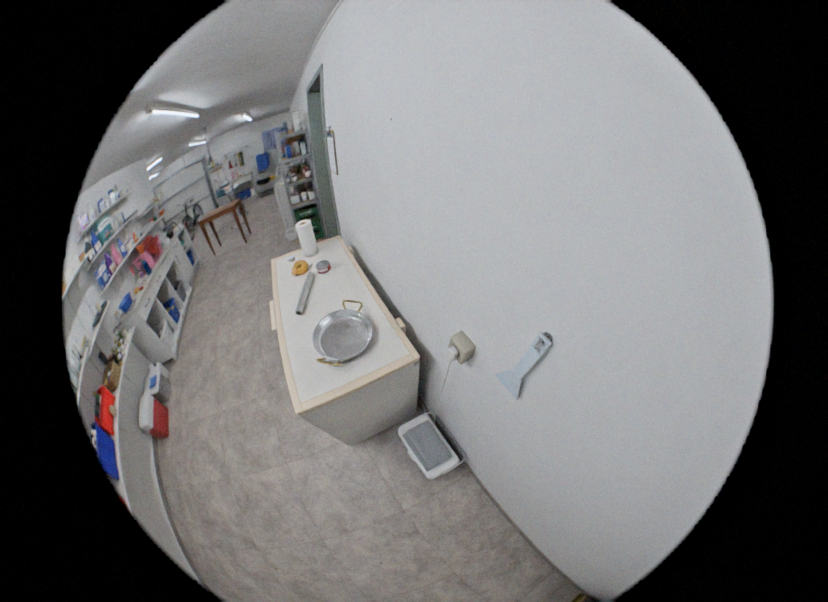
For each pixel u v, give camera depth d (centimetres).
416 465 120.2
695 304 10.9
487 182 36.1
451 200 47.2
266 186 552.9
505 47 16.0
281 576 38.1
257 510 76.9
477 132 31.9
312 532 76.8
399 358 84.3
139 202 101.9
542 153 24.2
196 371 145.1
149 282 113.5
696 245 9.3
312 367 79.2
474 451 94.6
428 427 105.5
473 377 69.3
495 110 26.2
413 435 101.6
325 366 80.0
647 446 17.6
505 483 75.1
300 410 66.5
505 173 31.8
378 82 47.2
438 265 63.5
